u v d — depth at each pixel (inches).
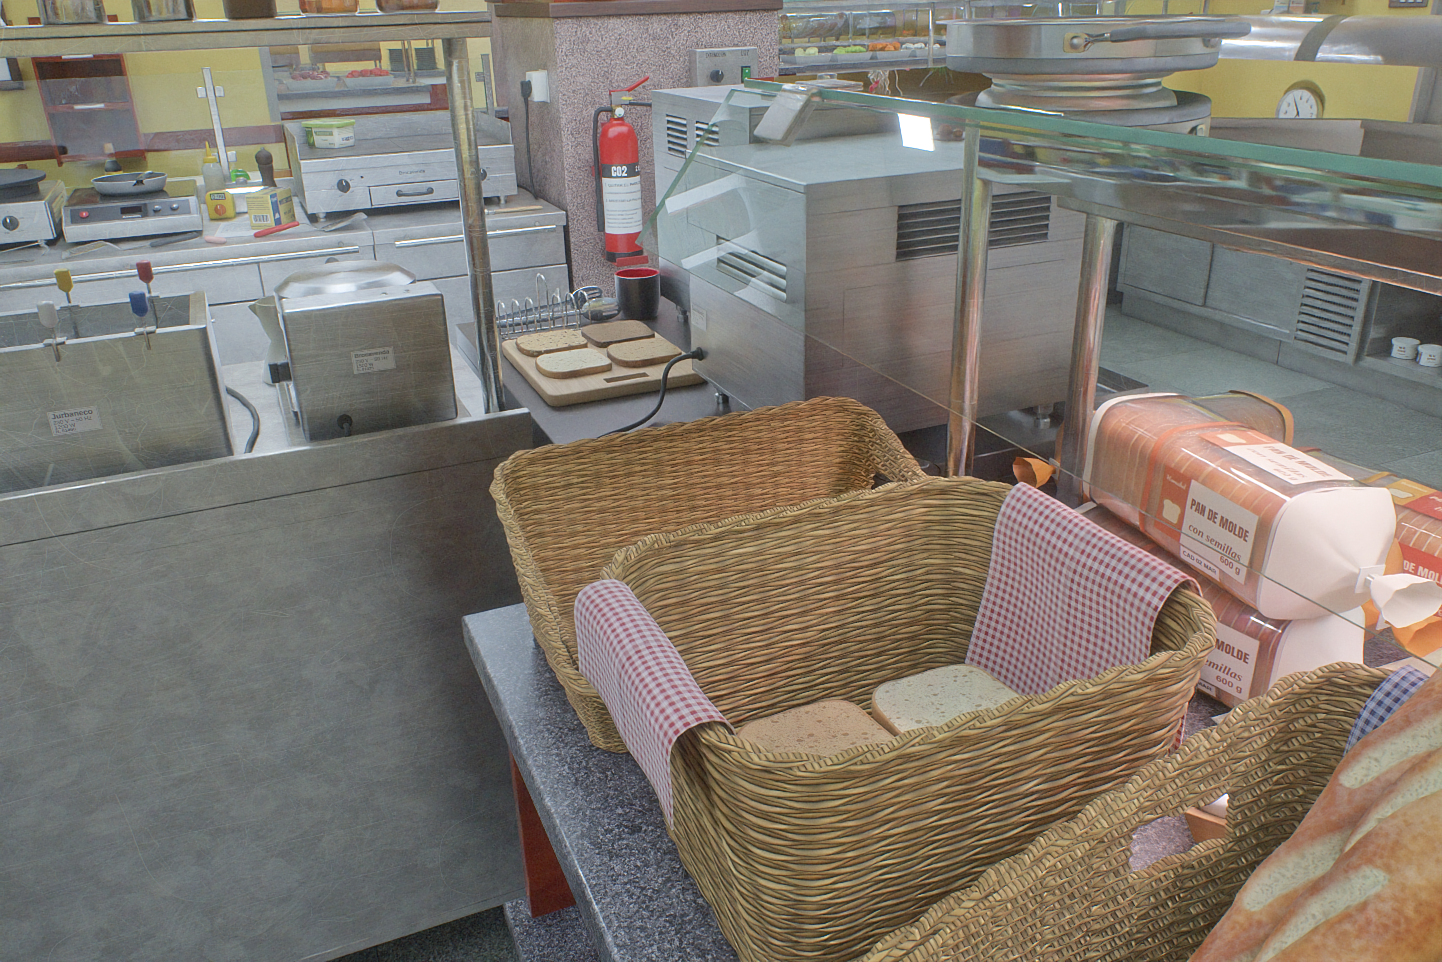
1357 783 22.79
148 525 54.28
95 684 56.02
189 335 54.69
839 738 31.26
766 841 24.71
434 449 58.70
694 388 67.58
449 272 127.59
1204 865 26.56
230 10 51.55
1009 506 34.73
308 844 64.20
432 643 62.74
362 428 59.97
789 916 26.01
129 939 61.83
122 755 57.90
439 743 65.27
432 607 61.94
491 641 45.30
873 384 53.39
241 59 208.56
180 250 114.70
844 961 27.28
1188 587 29.57
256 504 56.01
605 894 32.36
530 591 39.14
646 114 130.84
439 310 59.34
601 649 28.51
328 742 62.37
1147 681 26.37
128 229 119.17
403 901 68.28
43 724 55.70
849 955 27.35
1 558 52.17
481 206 59.54
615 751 38.22
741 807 24.73
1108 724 26.72
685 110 71.10
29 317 58.60
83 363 53.27
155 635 56.34
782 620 35.28
